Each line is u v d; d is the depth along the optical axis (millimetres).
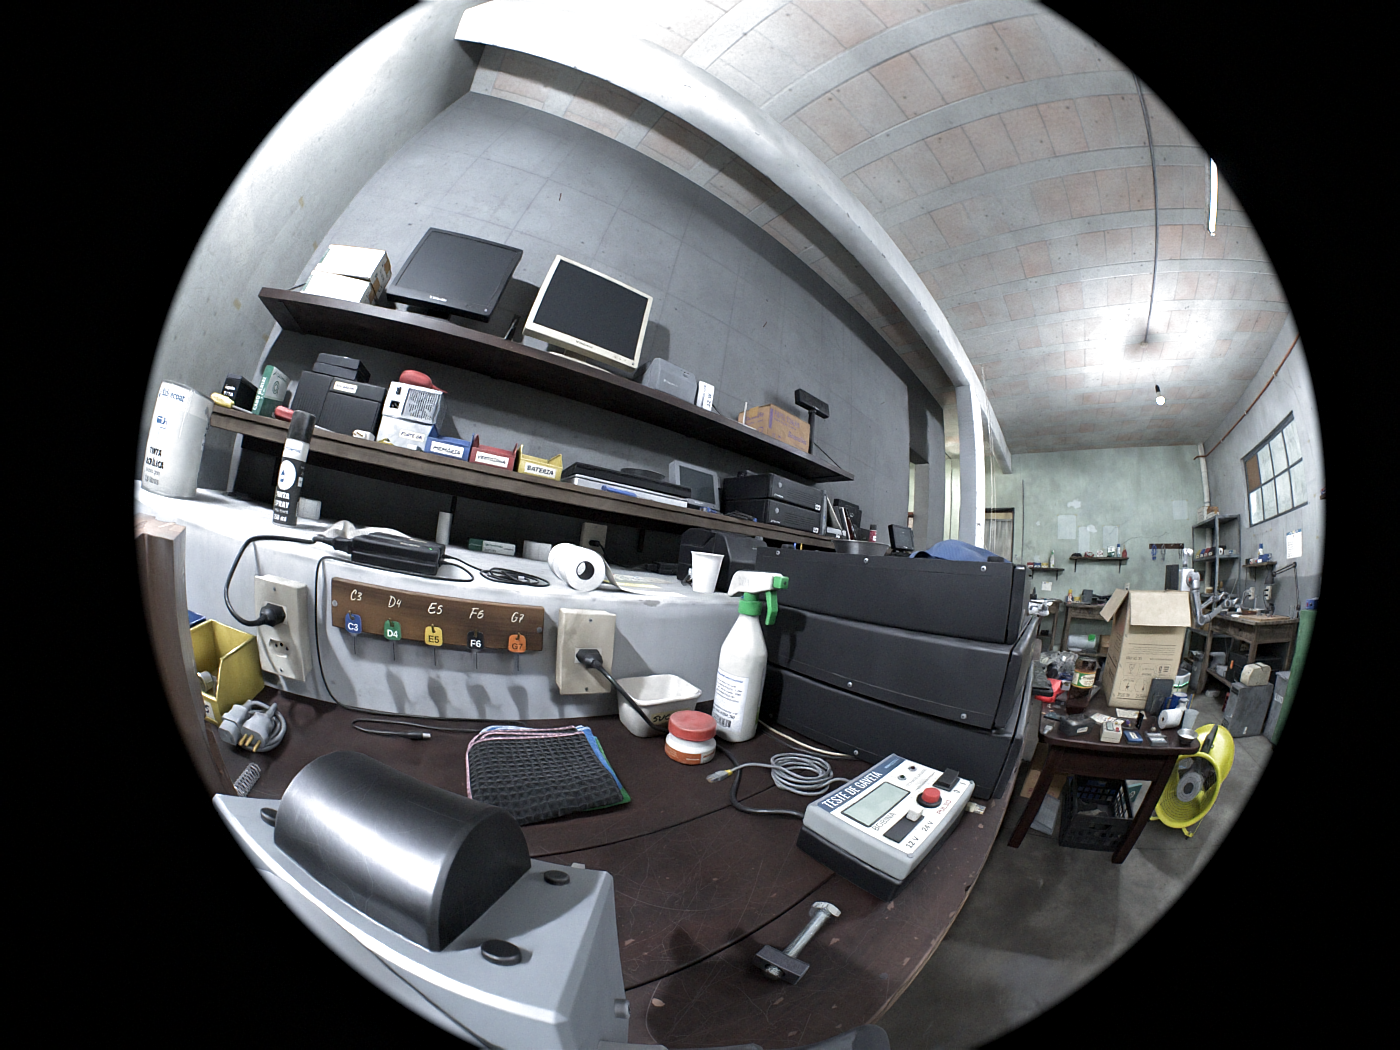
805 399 1586
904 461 2608
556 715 424
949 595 363
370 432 539
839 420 1993
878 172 1091
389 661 281
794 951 100
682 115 757
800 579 536
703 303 1373
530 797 220
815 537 1330
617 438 1145
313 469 508
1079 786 815
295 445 288
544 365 806
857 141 944
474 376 831
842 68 579
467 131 588
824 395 1904
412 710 290
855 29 371
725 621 629
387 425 573
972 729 295
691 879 180
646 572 1020
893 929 112
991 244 1272
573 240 988
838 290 2074
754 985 76
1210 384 970
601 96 754
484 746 268
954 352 2085
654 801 284
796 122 907
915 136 820
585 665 403
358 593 256
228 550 119
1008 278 1457
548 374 859
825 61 561
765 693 534
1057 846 526
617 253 1107
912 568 405
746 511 1290
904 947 91
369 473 622
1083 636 2819
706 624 602
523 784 231
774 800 307
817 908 137
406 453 520
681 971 86
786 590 552
